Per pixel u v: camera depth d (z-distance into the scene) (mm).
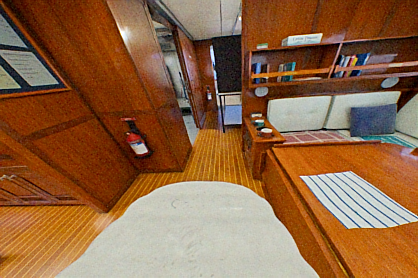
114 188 1224
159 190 107
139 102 1028
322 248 353
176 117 1515
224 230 67
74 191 910
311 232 391
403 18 957
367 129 1185
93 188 1039
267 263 52
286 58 1131
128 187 1376
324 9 940
